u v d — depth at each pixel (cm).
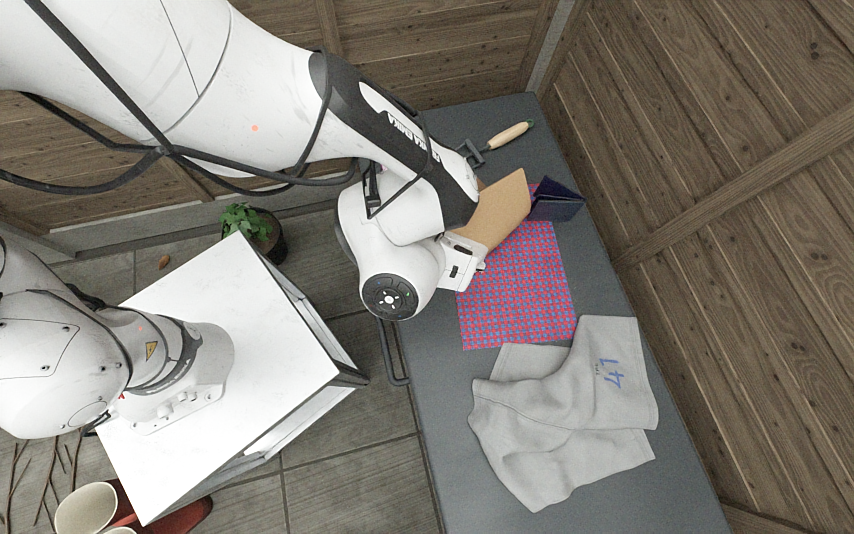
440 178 35.8
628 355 74.4
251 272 75.1
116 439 64.3
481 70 106.4
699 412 81.6
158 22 18.0
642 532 64.4
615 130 87.4
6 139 89.5
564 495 63.9
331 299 134.5
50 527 109.2
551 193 81.3
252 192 30.8
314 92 25.0
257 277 74.8
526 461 67.2
